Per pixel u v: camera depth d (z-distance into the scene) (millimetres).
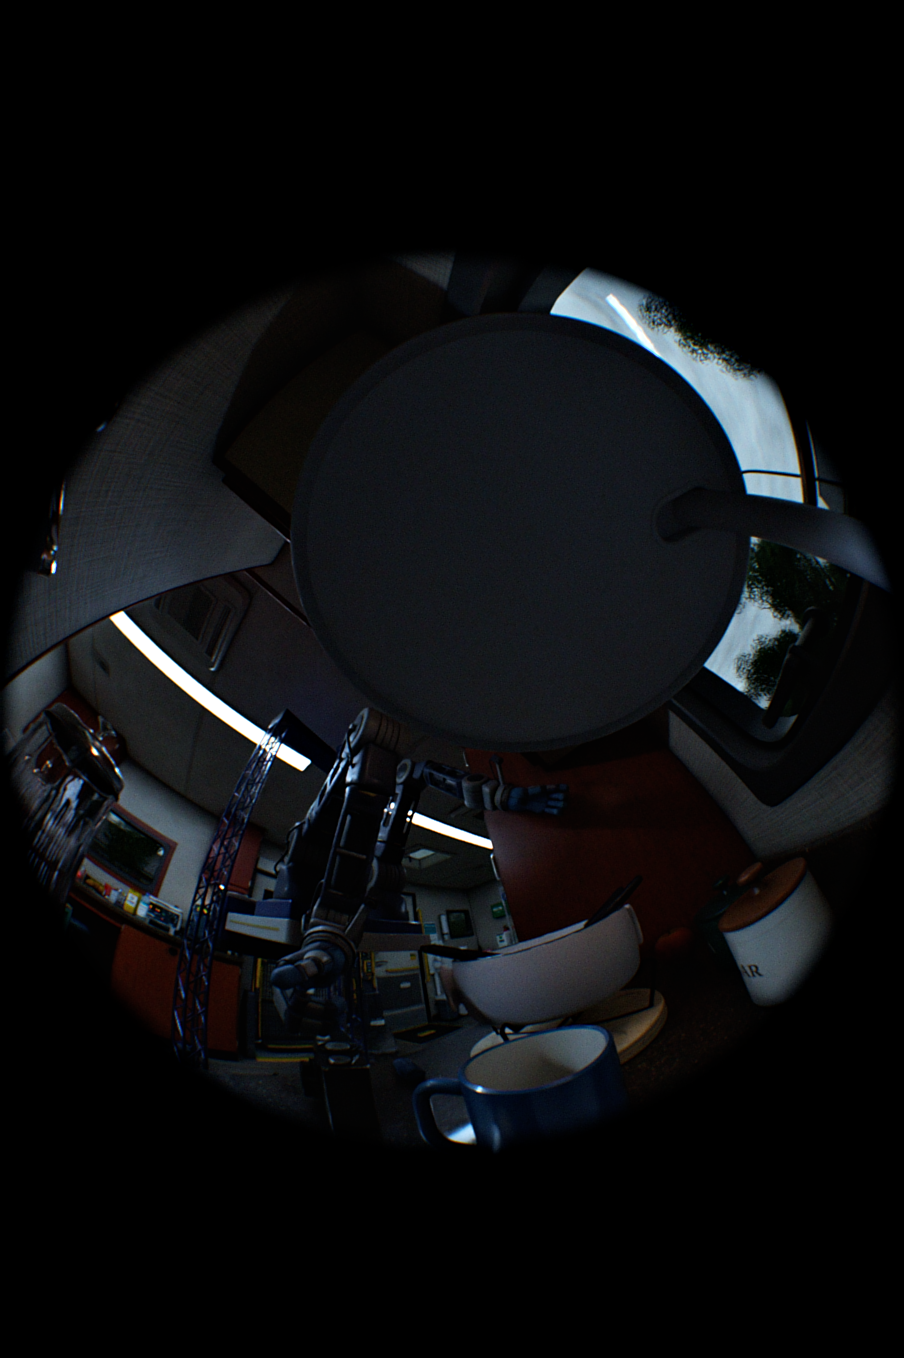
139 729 989
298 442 181
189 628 766
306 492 55
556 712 130
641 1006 88
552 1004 103
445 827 2131
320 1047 58
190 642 808
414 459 52
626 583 74
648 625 85
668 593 72
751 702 205
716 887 142
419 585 84
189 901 929
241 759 1334
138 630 661
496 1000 124
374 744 387
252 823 1794
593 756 601
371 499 61
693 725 291
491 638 99
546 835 558
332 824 437
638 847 388
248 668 1012
